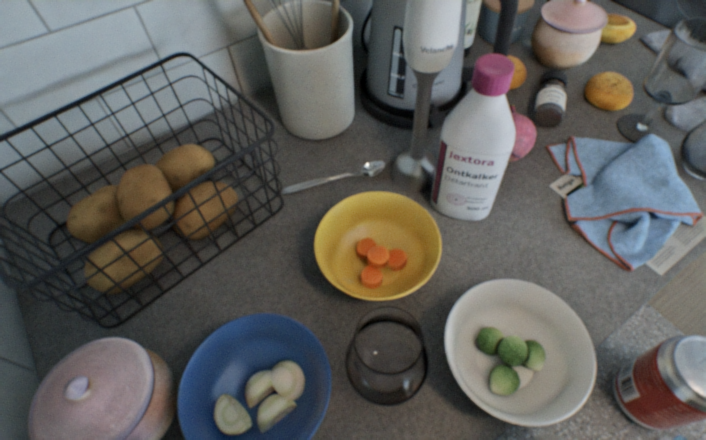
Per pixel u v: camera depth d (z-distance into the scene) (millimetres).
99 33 550
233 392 458
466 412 452
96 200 555
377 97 691
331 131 675
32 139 588
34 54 525
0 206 625
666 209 560
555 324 464
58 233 595
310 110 632
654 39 804
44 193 637
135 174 544
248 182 640
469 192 537
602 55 794
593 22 696
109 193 563
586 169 625
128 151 682
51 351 501
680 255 552
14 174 606
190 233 552
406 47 450
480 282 538
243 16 647
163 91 652
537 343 458
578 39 704
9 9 484
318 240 507
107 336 509
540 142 672
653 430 438
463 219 587
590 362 418
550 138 676
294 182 637
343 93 635
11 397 424
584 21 694
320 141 684
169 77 643
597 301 519
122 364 394
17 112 556
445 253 563
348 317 516
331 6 604
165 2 571
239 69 705
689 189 612
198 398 428
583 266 547
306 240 579
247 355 472
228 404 431
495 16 774
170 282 548
